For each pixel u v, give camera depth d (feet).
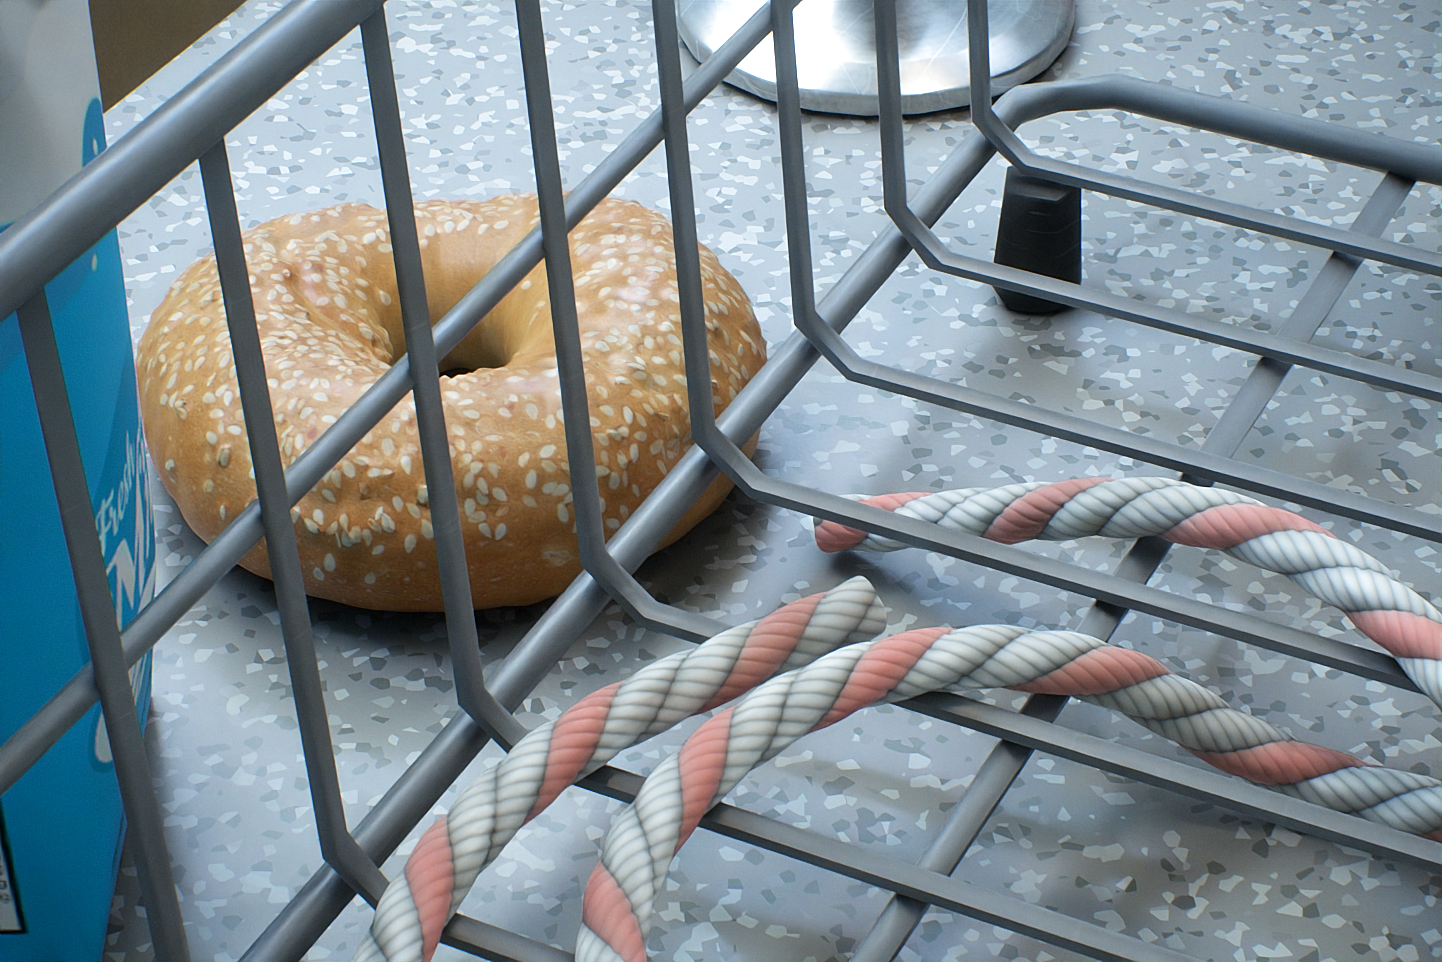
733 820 1.361
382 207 1.864
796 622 1.415
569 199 1.399
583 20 2.022
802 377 1.613
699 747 1.351
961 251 1.824
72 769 1.359
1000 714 1.407
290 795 1.491
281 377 1.580
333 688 1.548
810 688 1.379
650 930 1.424
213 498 1.574
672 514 1.520
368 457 1.545
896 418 1.706
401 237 1.276
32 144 1.218
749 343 1.644
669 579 1.607
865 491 1.659
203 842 1.469
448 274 1.700
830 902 1.436
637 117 1.935
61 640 1.330
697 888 1.443
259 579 1.610
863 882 1.445
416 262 1.285
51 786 1.354
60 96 1.244
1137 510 1.497
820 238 1.835
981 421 1.703
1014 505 1.542
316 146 1.914
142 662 1.422
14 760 1.136
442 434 1.326
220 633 1.579
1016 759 1.407
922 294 1.792
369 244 1.698
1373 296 1.786
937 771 1.499
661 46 1.428
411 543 1.540
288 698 1.542
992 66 1.939
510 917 1.431
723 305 1.641
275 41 1.171
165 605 1.197
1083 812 1.478
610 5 2.036
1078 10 2.025
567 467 1.551
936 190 1.719
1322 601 1.589
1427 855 1.341
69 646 1.335
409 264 1.283
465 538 1.544
